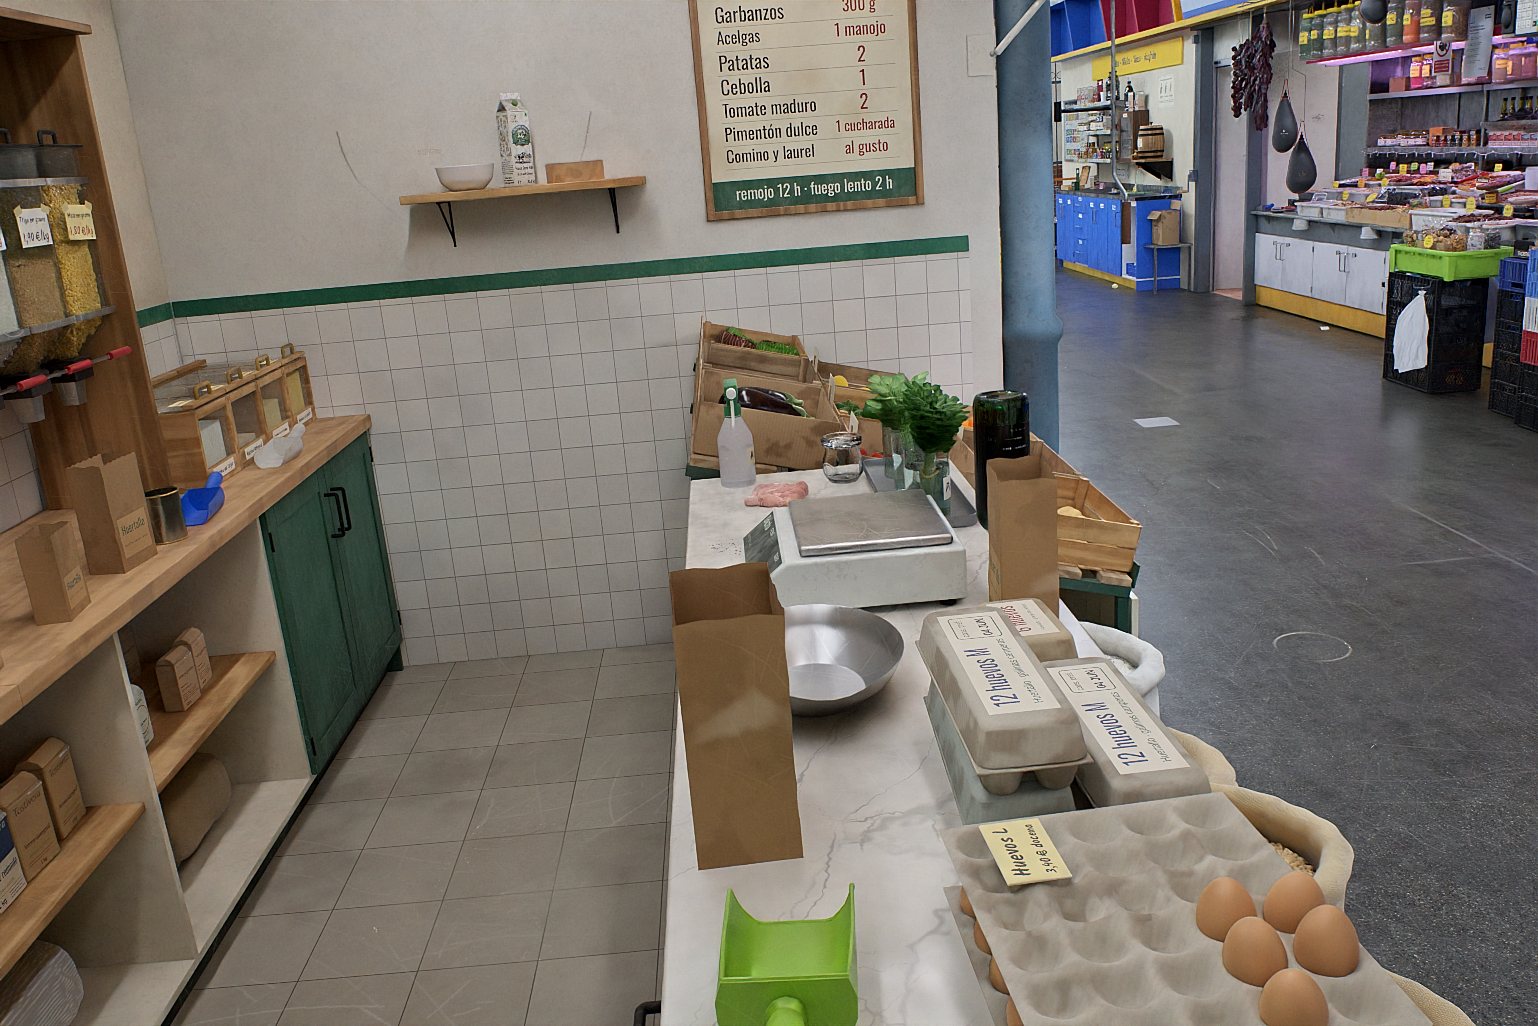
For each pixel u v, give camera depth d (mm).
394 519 3891
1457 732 3073
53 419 2819
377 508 3814
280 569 2965
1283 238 9682
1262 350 8311
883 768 1289
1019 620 1466
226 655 2975
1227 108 11006
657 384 3816
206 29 3460
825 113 3613
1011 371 3868
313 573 3212
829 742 1355
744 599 1216
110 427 2832
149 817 2285
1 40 2567
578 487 3895
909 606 1733
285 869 2873
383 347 3738
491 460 3855
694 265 3718
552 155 3612
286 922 2661
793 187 3667
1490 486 5013
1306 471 5429
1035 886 920
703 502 2336
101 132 3324
